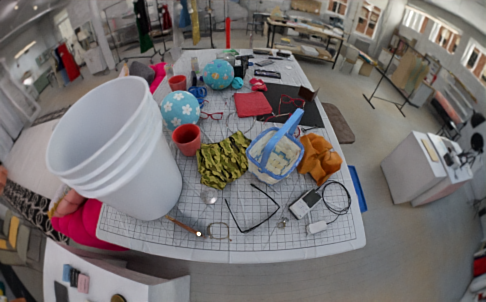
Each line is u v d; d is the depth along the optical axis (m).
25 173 1.362
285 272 1.153
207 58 1.182
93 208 0.720
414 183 1.168
